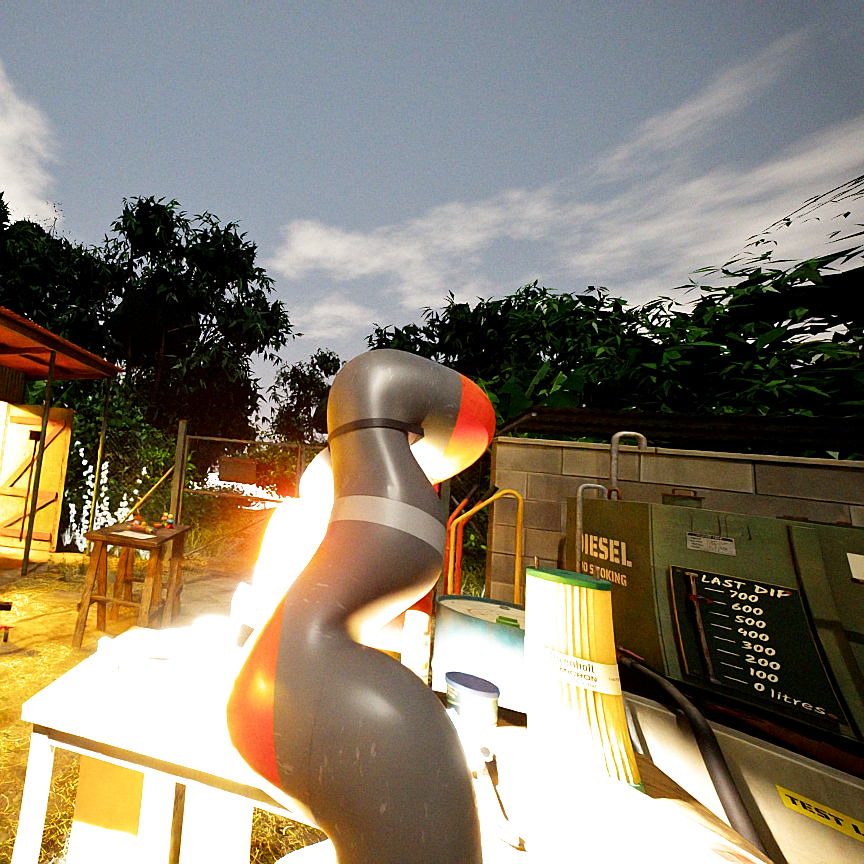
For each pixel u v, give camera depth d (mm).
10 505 7064
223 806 1285
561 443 3579
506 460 3676
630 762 1116
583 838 935
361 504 589
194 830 1293
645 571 2550
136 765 1021
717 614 2442
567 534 3284
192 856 1289
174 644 1398
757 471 3352
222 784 971
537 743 1170
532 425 5344
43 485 7042
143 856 1180
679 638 2462
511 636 2024
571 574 1203
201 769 961
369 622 575
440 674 2230
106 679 1230
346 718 457
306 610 548
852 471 3297
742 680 2417
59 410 7126
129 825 1152
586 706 1117
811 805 2163
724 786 2133
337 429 662
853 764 3136
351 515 590
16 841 1068
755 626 2421
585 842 928
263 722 497
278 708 491
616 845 948
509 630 2027
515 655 2012
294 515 937
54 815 1979
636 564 2608
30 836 1061
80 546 7112
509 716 1294
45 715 1061
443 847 425
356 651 515
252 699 518
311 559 601
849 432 4557
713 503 3373
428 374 658
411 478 593
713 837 1018
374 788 433
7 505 7069
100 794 1184
